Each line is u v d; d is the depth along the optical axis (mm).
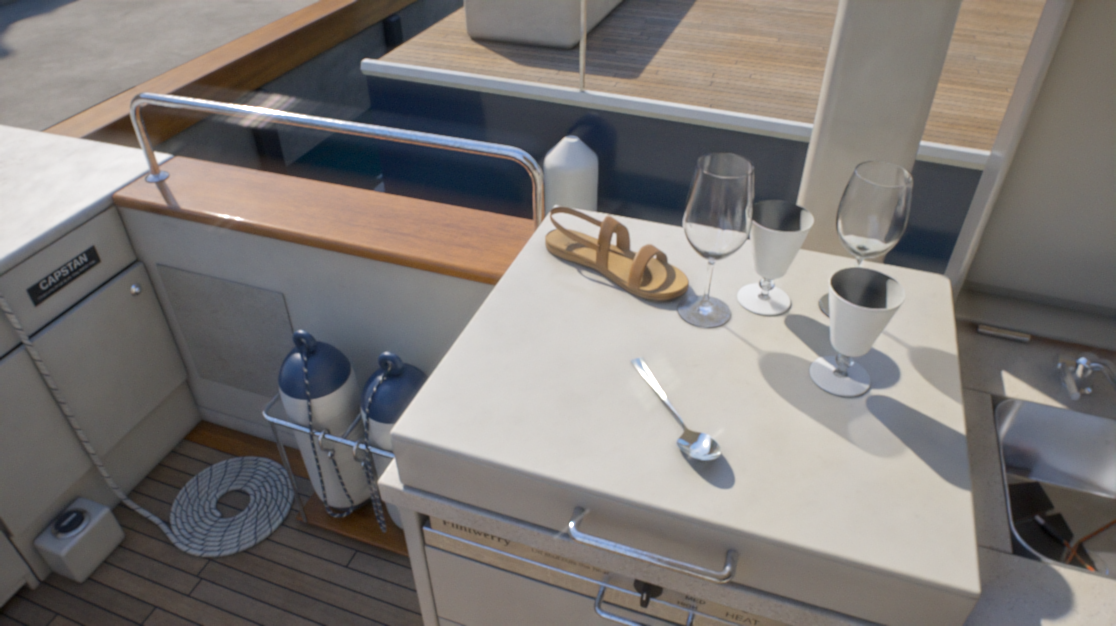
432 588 1150
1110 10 964
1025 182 1139
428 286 1641
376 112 3598
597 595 979
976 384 1131
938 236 2940
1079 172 1102
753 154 3020
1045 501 1124
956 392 973
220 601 1818
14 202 1786
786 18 4119
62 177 1889
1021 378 1141
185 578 1867
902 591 774
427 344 1753
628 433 917
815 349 1043
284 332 1905
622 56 3596
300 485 2109
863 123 1243
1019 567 876
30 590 1830
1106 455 1105
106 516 1877
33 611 1785
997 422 1064
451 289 1623
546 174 3187
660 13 4174
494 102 3324
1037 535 1081
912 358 1027
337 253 1679
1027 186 1142
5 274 1604
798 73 3427
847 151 1280
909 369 1009
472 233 1665
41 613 1781
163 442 2169
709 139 3053
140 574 1874
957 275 1190
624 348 1045
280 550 1937
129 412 1998
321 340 1880
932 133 2911
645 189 3302
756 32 3911
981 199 1135
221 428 2282
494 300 1133
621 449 897
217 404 2233
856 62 1191
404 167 3735
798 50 3686
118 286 1881
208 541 1947
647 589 917
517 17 3637
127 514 2022
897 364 1018
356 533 1934
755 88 3273
